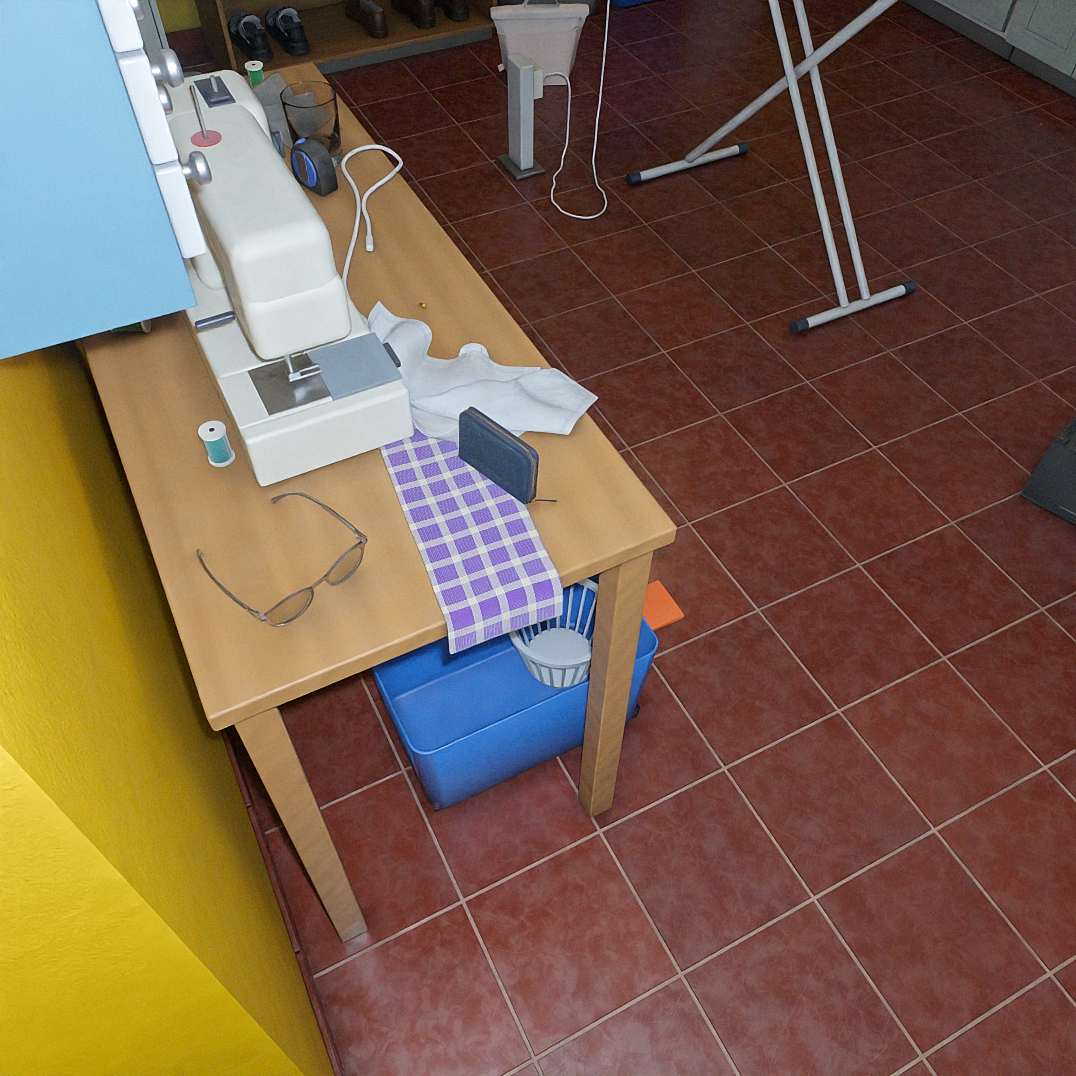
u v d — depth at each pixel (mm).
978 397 2310
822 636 1870
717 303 2536
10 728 453
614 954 1492
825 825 1627
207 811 1052
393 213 1434
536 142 3052
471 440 1064
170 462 1104
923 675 1816
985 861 1592
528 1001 1448
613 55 3439
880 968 1484
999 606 1920
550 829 1617
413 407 1158
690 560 1986
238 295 932
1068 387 2336
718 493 2106
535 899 1544
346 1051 1403
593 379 2341
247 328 957
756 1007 1446
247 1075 921
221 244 910
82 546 903
